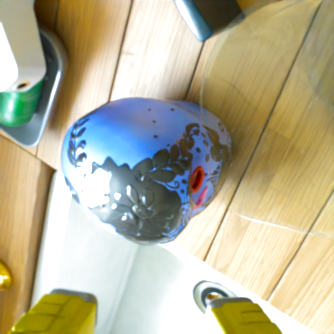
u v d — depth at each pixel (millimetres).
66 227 603
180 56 409
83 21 434
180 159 345
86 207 368
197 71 409
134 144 341
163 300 920
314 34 356
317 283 449
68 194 568
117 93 453
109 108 372
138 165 337
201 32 331
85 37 441
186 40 401
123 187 341
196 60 405
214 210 463
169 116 368
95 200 356
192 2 325
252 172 428
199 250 493
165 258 870
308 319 472
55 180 568
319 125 384
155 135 347
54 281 657
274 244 451
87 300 196
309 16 352
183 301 898
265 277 472
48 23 451
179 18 395
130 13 413
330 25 348
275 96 389
